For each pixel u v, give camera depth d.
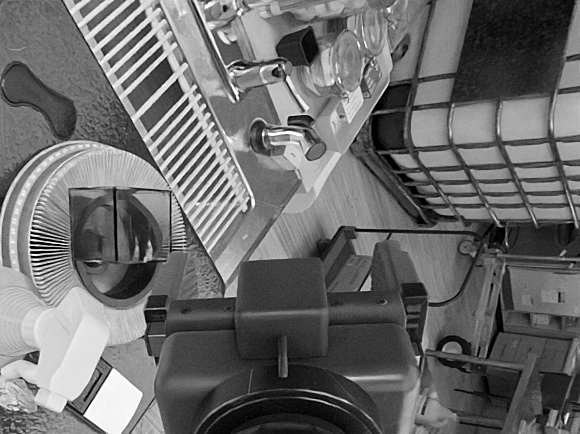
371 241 3.338
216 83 0.878
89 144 0.658
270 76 0.849
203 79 0.856
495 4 2.553
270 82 0.860
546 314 5.201
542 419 3.354
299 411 0.185
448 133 2.623
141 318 0.728
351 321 0.218
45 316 0.414
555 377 4.707
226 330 0.219
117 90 0.914
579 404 5.289
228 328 0.223
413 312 0.239
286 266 0.210
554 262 4.735
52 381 0.378
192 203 0.882
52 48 0.632
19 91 0.605
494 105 2.505
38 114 0.631
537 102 2.399
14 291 0.446
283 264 0.211
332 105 1.091
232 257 0.972
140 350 0.803
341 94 1.101
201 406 0.199
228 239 0.963
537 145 2.540
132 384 0.770
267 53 0.961
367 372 0.195
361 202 3.172
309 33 0.962
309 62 0.969
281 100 1.010
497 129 2.491
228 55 0.870
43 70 0.628
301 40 0.978
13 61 0.600
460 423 5.217
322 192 2.845
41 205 0.597
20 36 0.602
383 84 1.217
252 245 1.008
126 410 0.769
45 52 0.626
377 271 0.274
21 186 0.606
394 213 3.518
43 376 0.383
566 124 2.366
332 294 0.231
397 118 2.781
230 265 0.972
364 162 3.091
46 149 0.637
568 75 2.341
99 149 0.634
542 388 4.669
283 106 1.017
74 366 0.385
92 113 0.684
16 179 0.614
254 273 0.208
